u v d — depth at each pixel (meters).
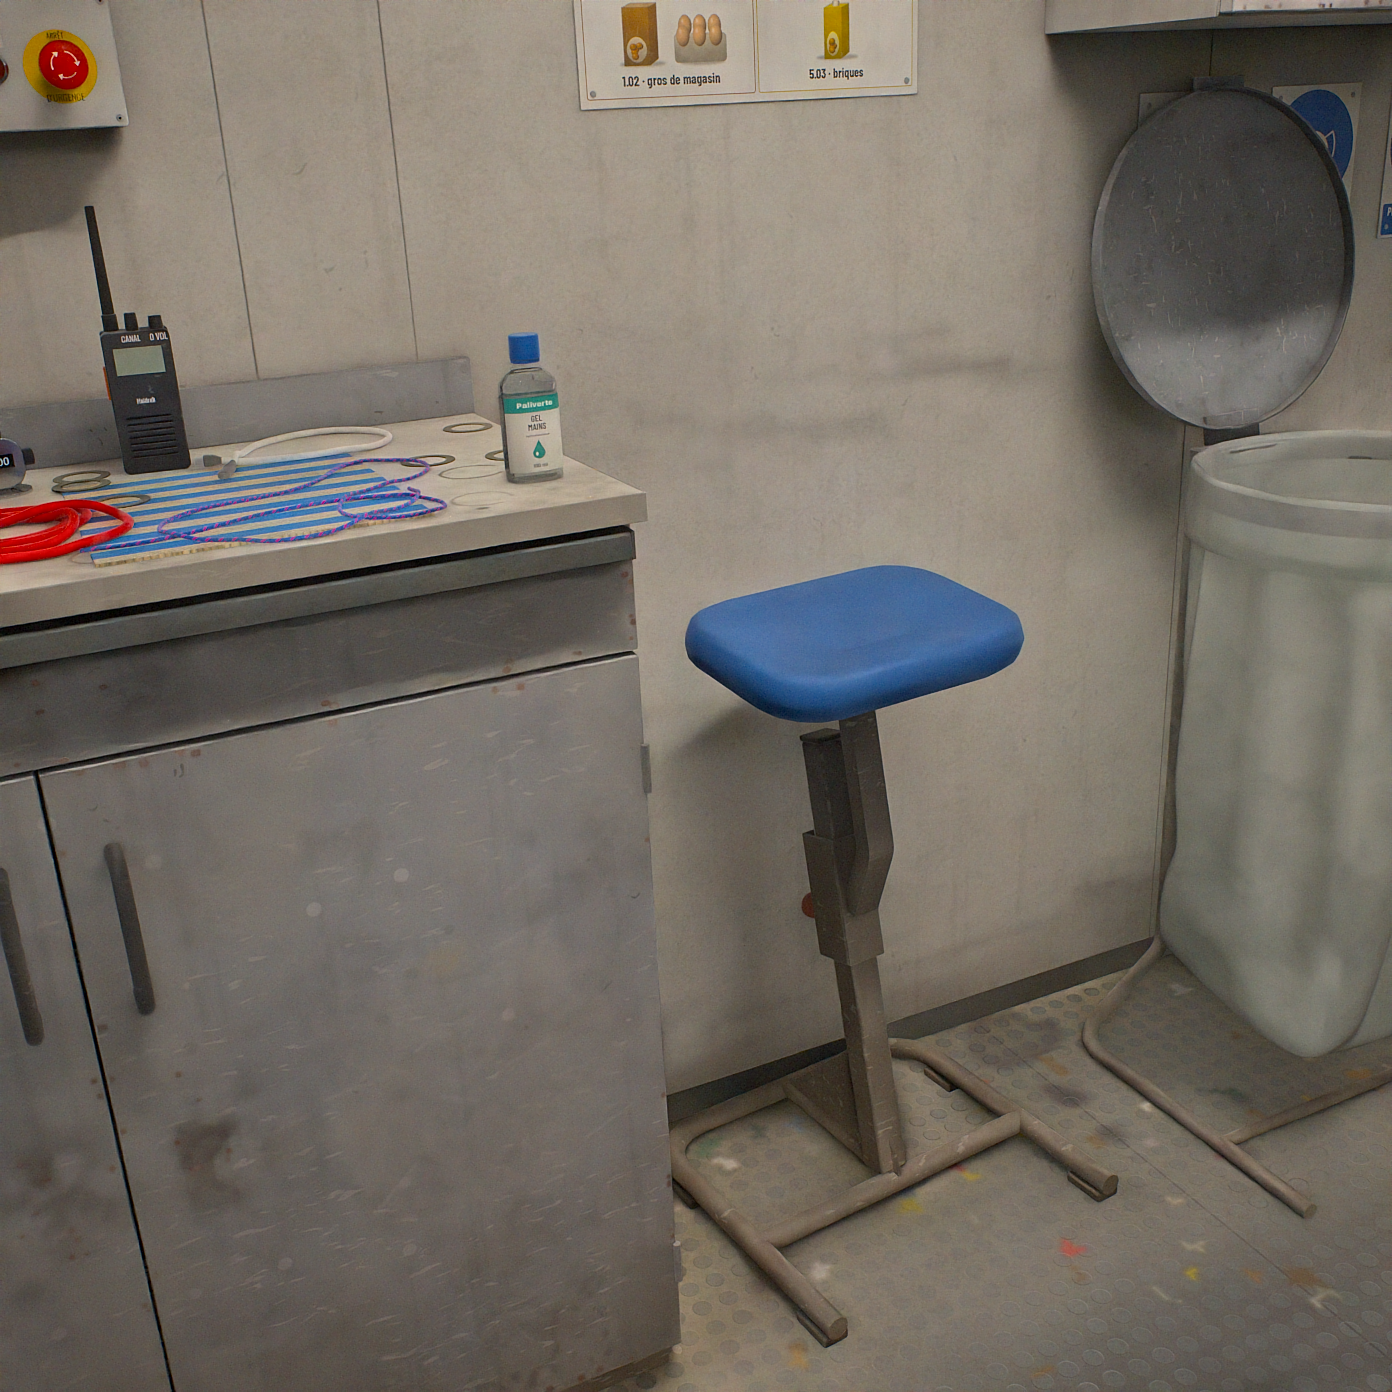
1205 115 1.908
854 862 1.798
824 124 1.734
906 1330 1.716
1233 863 2.228
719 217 1.713
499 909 1.365
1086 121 1.886
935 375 1.904
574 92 1.600
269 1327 1.395
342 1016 1.329
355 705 1.246
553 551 1.247
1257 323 1.999
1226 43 1.941
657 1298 1.593
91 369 1.478
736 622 1.710
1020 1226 1.865
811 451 1.860
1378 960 2.388
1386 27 2.046
